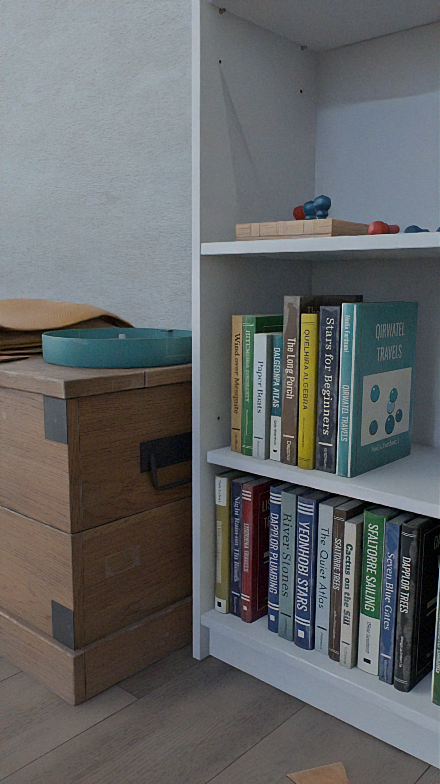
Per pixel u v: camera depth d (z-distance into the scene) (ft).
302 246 2.688
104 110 4.902
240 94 3.139
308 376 2.862
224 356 3.265
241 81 3.134
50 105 5.321
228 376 3.304
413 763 2.668
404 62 3.242
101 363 3.157
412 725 2.684
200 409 3.181
